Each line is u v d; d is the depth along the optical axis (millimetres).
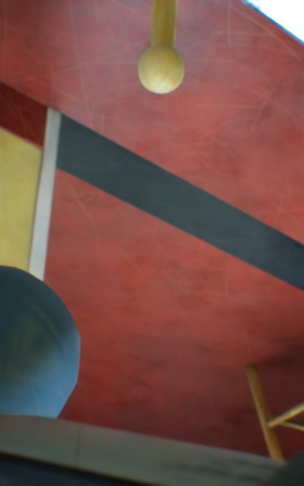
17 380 85
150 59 238
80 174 1925
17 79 1682
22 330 86
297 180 1918
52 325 89
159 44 243
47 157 1688
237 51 1602
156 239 2132
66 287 2340
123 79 1673
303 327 2486
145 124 1779
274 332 2517
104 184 1953
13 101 1686
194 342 2586
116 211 2039
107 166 1898
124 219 2065
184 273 2261
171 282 2301
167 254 2187
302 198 1973
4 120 1652
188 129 1788
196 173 1909
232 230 2089
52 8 1531
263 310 2411
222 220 2055
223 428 3147
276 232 2090
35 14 1544
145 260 2214
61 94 1713
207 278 2278
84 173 1922
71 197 1998
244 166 1883
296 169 1886
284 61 1619
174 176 1920
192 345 2603
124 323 2501
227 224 2068
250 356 2652
